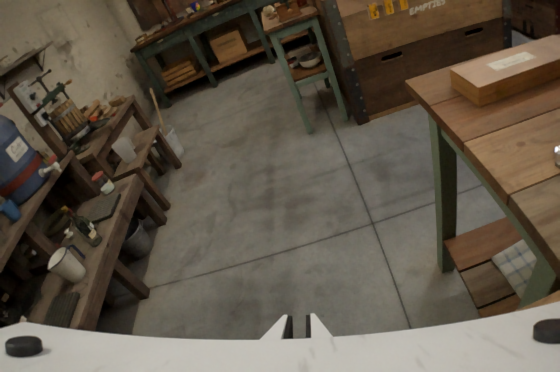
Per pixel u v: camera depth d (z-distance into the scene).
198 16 3.244
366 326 1.159
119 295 1.762
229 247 1.742
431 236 1.336
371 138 1.991
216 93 3.625
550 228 0.369
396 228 1.439
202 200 2.160
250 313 1.388
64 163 1.684
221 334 1.355
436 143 0.820
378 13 1.653
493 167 0.486
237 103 3.169
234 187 2.134
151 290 1.704
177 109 3.737
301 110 2.161
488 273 0.902
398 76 1.944
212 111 3.259
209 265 1.695
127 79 3.615
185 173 2.517
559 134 0.472
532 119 0.524
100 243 1.495
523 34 2.292
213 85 3.792
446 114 0.629
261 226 1.774
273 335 0.105
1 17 1.854
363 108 2.068
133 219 1.971
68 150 1.765
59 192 2.051
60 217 1.910
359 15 1.697
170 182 2.503
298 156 2.129
